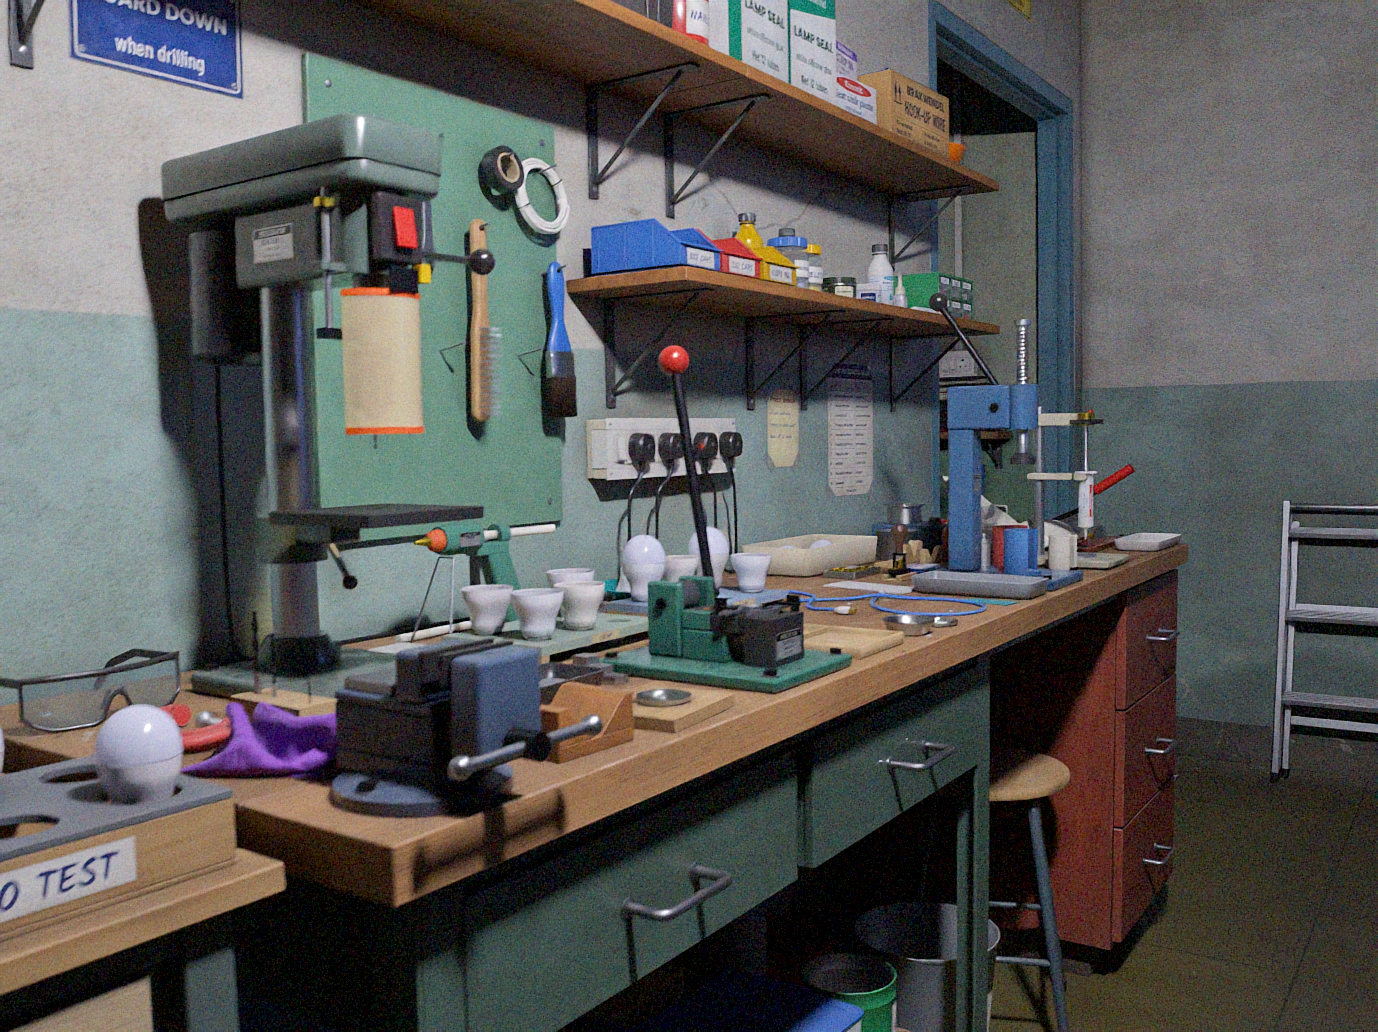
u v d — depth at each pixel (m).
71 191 1.165
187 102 1.266
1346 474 3.512
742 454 2.207
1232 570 3.714
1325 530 3.509
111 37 1.191
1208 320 3.704
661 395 1.993
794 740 1.186
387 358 1.099
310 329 1.403
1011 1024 2.115
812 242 2.406
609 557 1.890
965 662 1.556
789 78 1.942
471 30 1.550
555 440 1.758
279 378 1.160
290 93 1.374
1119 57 3.799
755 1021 1.473
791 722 1.110
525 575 1.729
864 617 1.579
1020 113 3.996
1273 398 3.613
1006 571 1.883
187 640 1.285
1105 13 3.814
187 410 1.278
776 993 1.547
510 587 1.323
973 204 4.112
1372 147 3.411
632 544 1.534
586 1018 1.311
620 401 1.903
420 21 1.511
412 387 1.527
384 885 0.721
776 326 2.297
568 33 1.570
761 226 2.243
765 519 2.281
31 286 1.136
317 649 1.178
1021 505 4.089
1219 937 2.453
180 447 1.273
